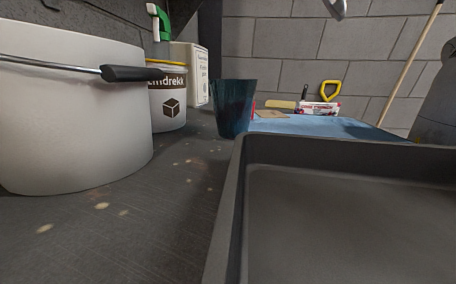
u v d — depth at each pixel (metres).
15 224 0.135
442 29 1.056
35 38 0.114
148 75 0.173
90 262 0.111
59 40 0.120
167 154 0.249
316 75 1.209
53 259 0.113
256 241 0.124
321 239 0.130
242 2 1.086
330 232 0.136
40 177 0.151
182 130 0.353
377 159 0.205
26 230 0.131
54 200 0.158
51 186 0.157
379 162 0.206
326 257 0.118
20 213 0.144
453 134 0.311
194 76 0.526
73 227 0.133
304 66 1.193
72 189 0.164
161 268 0.108
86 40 0.129
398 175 0.209
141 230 0.132
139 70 0.161
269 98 1.307
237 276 0.098
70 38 0.123
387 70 1.159
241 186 0.153
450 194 0.195
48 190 0.158
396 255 0.124
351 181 0.205
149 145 0.220
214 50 1.106
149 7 0.382
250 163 0.220
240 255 0.111
